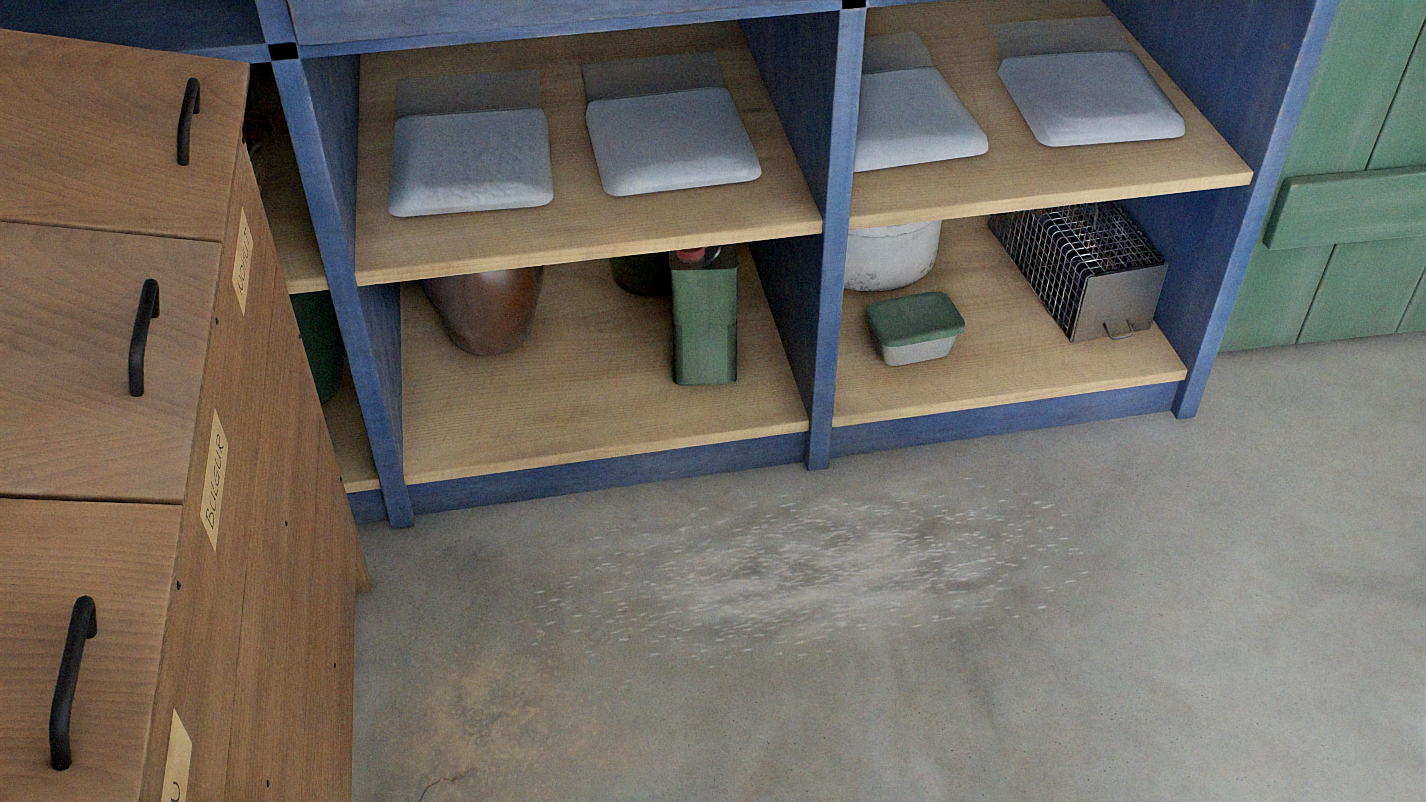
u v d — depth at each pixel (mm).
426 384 1801
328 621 1325
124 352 854
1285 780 1452
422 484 1705
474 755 1474
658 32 1862
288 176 1591
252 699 973
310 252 1477
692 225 1515
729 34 1857
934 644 1588
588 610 1626
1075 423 1870
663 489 1778
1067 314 1909
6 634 679
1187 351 1819
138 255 929
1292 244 1807
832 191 1485
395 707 1523
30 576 708
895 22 1884
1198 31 1684
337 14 1216
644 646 1586
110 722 657
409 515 1711
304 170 1340
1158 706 1523
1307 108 1679
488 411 1761
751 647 1585
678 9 1278
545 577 1665
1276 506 1754
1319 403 1903
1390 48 1635
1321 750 1480
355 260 1466
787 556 1691
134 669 683
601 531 1722
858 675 1555
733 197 1557
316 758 1177
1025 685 1545
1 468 758
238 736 920
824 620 1615
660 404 1771
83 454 781
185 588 837
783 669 1562
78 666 639
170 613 799
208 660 869
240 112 1100
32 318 855
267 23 1228
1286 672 1558
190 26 1266
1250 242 1664
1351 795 1439
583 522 1734
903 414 1774
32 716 649
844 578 1664
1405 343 2002
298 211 1536
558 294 1947
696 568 1676
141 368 815
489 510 1749
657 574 1669
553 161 1615
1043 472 1801
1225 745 1485
